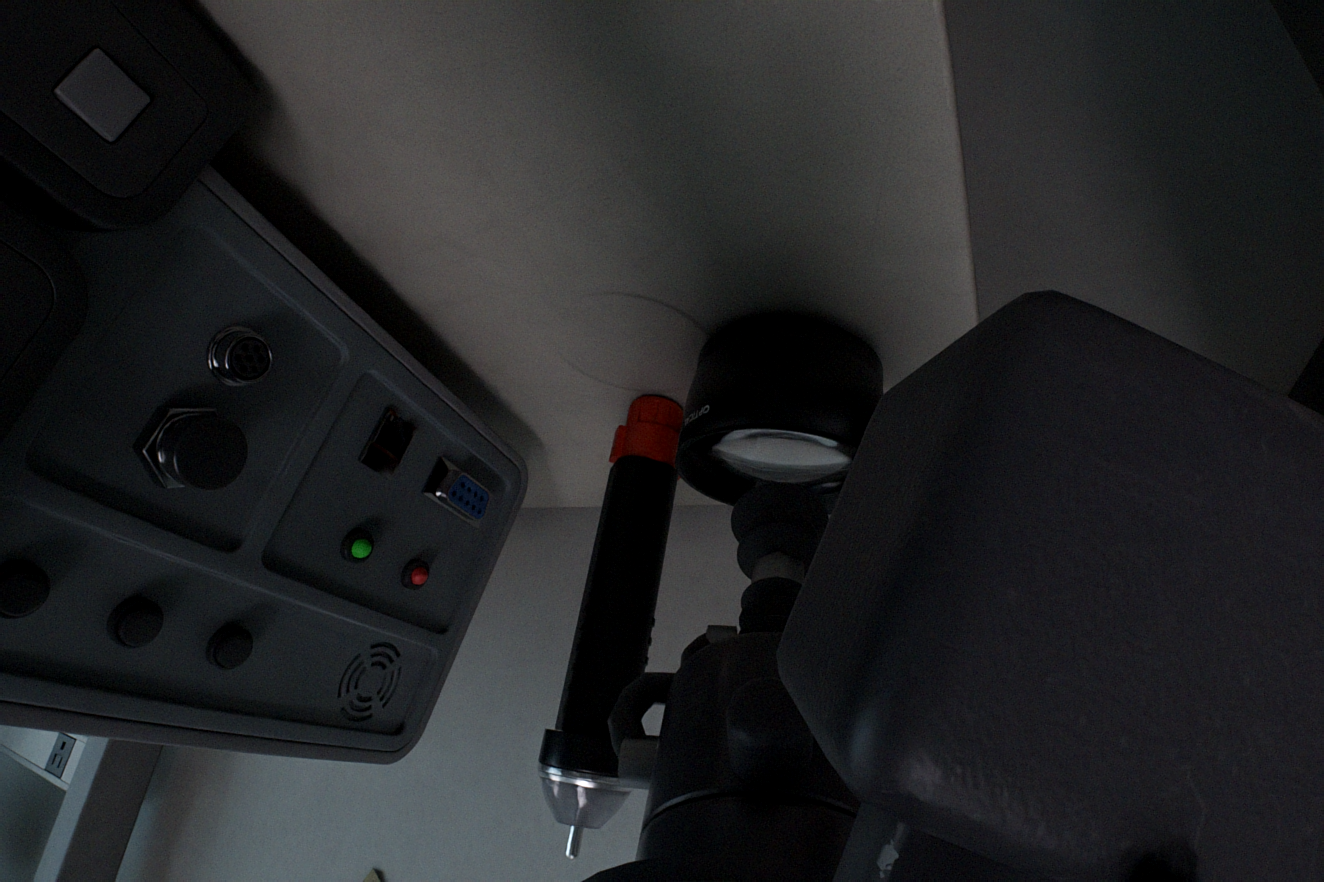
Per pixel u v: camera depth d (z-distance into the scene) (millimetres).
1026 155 389
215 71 129
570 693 206
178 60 122
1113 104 379
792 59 123
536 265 192
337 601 204
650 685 124
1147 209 339
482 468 263
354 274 209
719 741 95
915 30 114
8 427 108
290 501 186
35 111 102
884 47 118
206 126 130
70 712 136
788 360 181
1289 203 305
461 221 180
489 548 272
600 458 316
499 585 408
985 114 418
